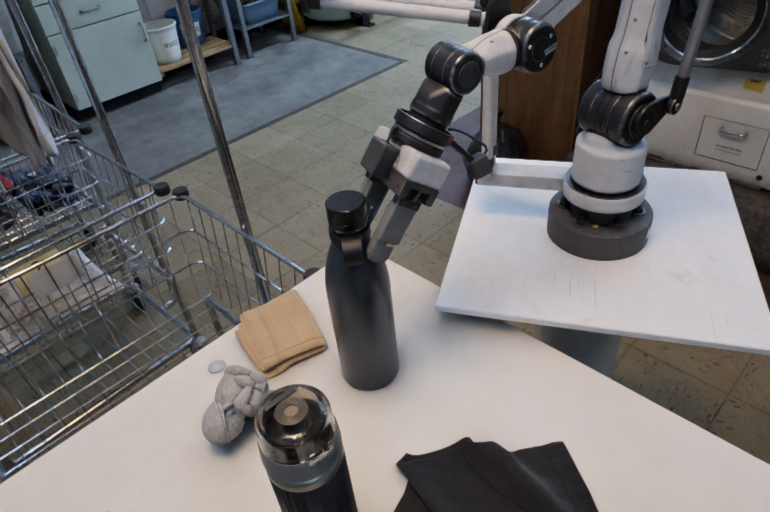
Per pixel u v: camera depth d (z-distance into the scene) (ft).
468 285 2.875
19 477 2.371
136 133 11.698
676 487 2.099
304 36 15.668
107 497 2.266
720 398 5.652
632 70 2.497
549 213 3.069
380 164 2.027
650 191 3.376
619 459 2.204
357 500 2.166
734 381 5.792
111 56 12.146
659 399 5.703
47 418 6.181
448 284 2.893
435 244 7.970
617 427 2.312
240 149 10.738
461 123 10.786
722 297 2.660
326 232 8.419
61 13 4.803
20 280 4.500
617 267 2.883
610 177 2.737
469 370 2.604
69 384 6.535
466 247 3.114
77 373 6.657
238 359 2.779
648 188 3.402
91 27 11.661
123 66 12.399
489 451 2.199
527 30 2.039
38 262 4.377
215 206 9.246
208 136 11.295
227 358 2.790
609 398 2.423
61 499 2.276
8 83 4.219
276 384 2.638
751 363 5.946
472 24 2.625
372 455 2.309
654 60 2.495
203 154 10.698
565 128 8.520
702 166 7.275
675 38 6.464
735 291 2.682
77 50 4.998
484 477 2.162
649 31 2.411
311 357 2.748
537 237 3.128
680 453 2.202
